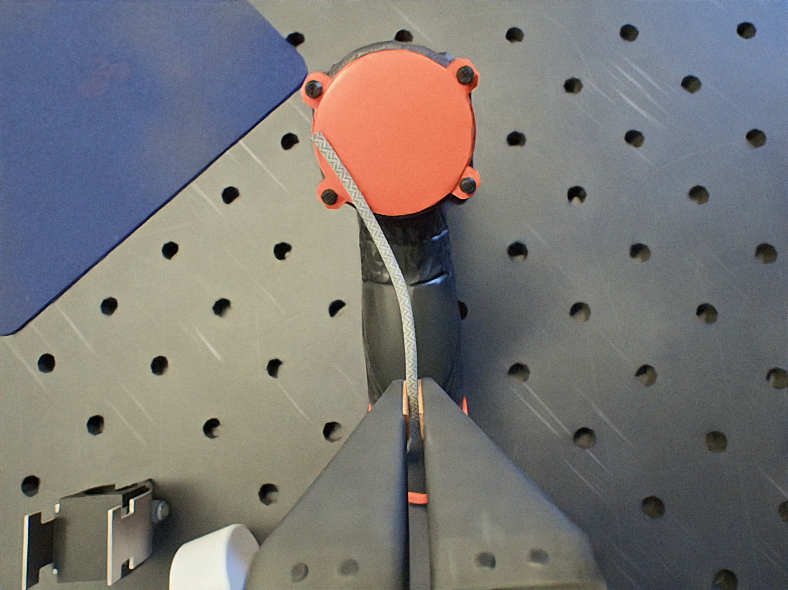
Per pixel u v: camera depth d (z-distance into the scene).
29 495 0.300
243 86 0.328
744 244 0.296
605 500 0.279
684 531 0.274
